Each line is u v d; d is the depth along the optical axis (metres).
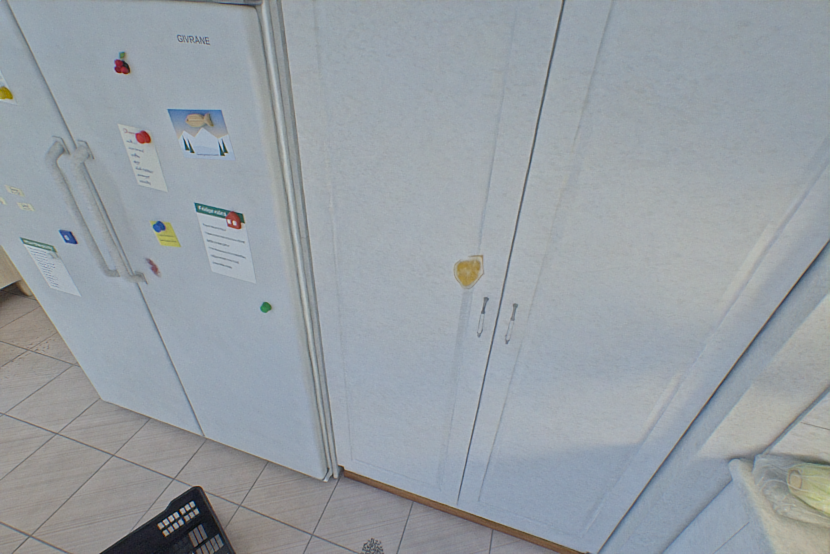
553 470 1.217
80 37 0.850
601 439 1.082
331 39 0.743
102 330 1.529
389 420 1.344
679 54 0.599
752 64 0.581
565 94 0.672
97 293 1.393
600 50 0.628
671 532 1.107
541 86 0.677
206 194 0.979
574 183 0.747
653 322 0.848
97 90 0.912
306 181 0.932
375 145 0.830
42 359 2.242
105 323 1.492
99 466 1.754
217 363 1.393
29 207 1.239
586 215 0.771
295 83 0.811
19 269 1.469
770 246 0.701
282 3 0.736
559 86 0.669
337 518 1.610
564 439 1.128
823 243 0.674
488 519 1.586
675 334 0.847
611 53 0.624
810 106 0.587
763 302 0.755
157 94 0.866
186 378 1.525
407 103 0.763
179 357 1.455
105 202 1.116
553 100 0.683
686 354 0.864
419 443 1.362
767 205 0.669
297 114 0.847
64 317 1.567
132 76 0.861
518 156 0.752
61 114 1.001
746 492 0.834
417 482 1.510
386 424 1.363
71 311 1.523
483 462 1.307
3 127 1.078
